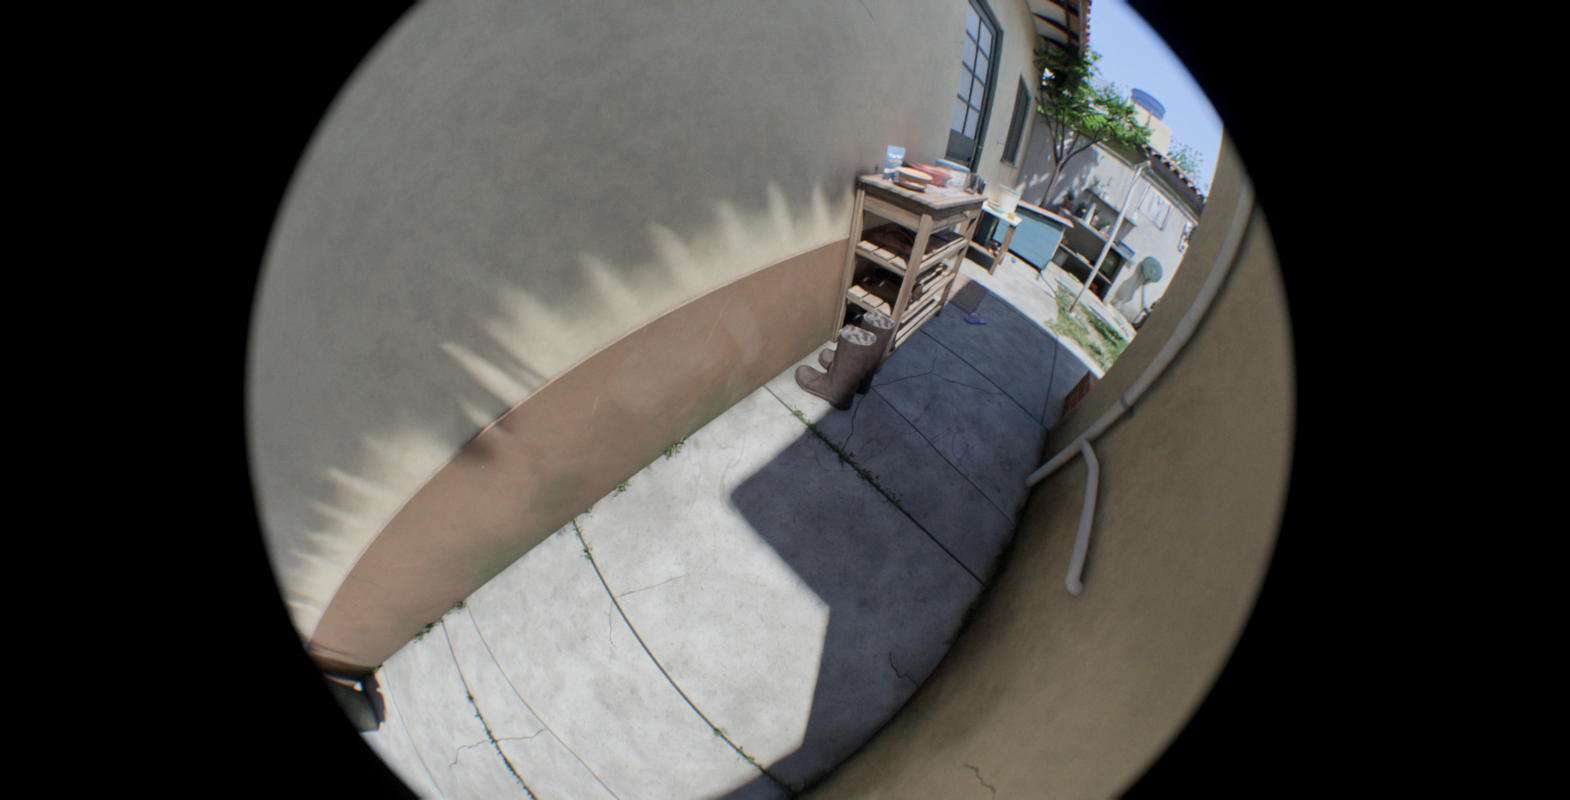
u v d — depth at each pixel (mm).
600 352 643
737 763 438
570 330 561
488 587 669
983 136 1298
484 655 490
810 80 492
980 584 762
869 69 534
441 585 489
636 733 469
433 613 464
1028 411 1220
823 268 1061
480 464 513
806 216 842
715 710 557
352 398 174
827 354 1340
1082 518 463
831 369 1120
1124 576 233
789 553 878
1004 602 602
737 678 629
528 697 449
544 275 446
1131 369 552
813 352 1422
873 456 1091
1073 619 300
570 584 755
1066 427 949
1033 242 2294
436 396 364
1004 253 2161
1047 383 1349
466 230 276
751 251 795
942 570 813
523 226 358
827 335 1424
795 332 1208
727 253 744
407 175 125
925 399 1259
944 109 851
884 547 880
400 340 252
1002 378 1356
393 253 174
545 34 131
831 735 501
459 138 165
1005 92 1037
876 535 907
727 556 868
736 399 1208
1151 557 184
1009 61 776
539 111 238
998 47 659
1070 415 965
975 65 757
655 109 372
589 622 687
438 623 480
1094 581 316
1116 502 391
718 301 819
